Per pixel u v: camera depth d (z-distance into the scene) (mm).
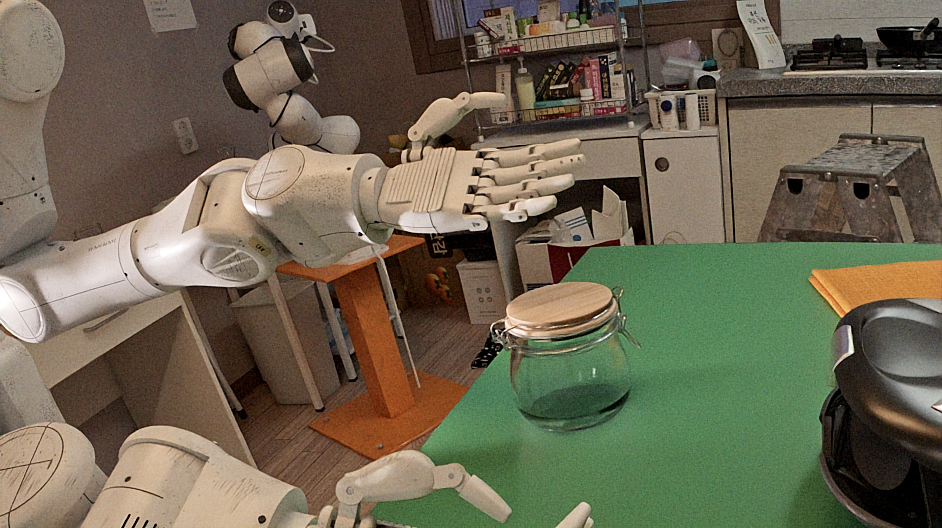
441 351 2758
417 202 581
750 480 577
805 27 2434
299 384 2474
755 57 2408
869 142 1633
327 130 1810
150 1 1981
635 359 765
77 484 347
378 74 2859
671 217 2433
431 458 650
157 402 2084
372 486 364
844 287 840
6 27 501
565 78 2350
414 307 3175
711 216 2400
